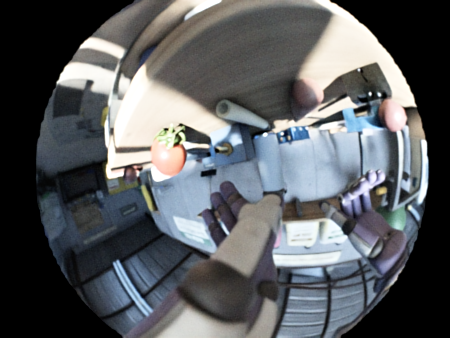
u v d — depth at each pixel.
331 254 0.543
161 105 0.076
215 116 0.144
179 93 0.070
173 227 1.488
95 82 0.264
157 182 1.367
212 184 0.908
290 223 0.490
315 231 0.476
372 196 0.320
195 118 0.132
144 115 0.079
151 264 1.770
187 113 0.111
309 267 0.664
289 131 0.348
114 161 0.169
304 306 0.830
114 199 2.475
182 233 1.394
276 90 0.094
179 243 2.512
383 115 0.055
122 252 1.740
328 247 0.567
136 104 0.059
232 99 0.104
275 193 0.070
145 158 0.280
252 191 0.765
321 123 0.301
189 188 1.055
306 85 0.064
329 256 0.552
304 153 0.562
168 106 0.083
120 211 2.587
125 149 0.139
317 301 0.810
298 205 0.551
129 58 0.239
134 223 2.953
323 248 0.589
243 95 0.099
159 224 1.788
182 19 0.158
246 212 0.052
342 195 0.107
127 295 0.713
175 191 1.188
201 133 0.216
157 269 1.692
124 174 0.261
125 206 2.798
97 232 1.599
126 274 1.206
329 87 0.076
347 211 0.100
